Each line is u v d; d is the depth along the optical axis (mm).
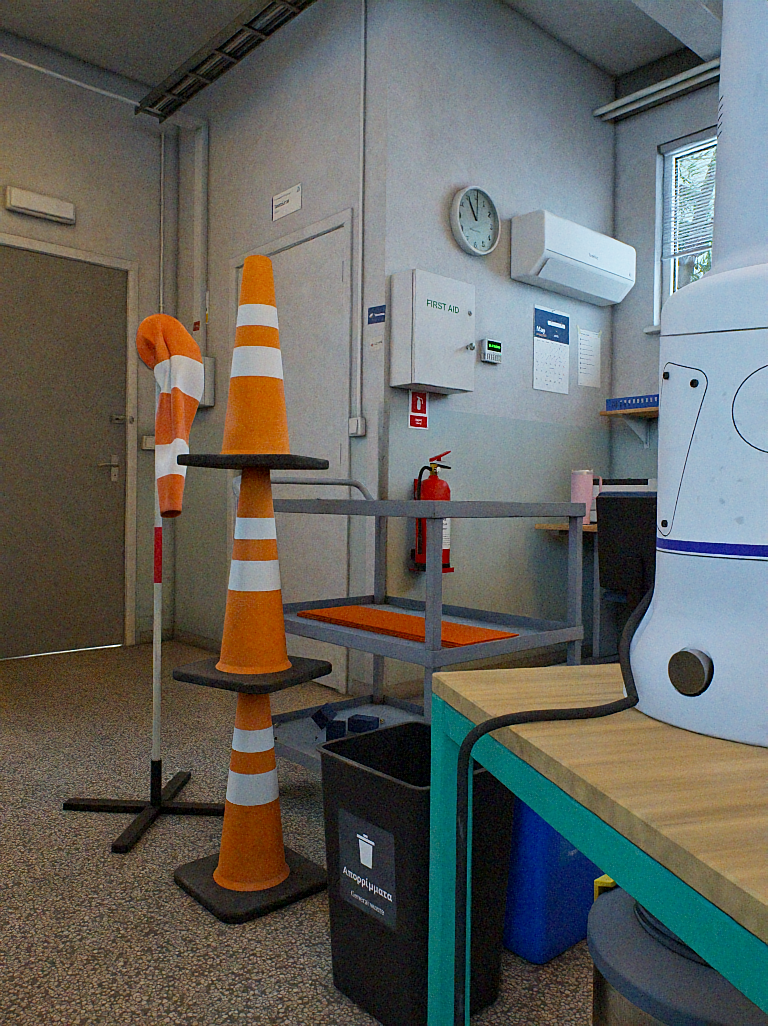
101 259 4257
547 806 432
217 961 1423
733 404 469
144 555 4465
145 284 4442
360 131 3291
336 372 3435
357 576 3321
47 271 4084
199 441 4363
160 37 3964
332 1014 1281
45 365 4085
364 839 1265
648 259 4155
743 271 468
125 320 4369
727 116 664
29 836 1933
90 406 4246
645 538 3160
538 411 3887
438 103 3380
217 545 4211
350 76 3361
